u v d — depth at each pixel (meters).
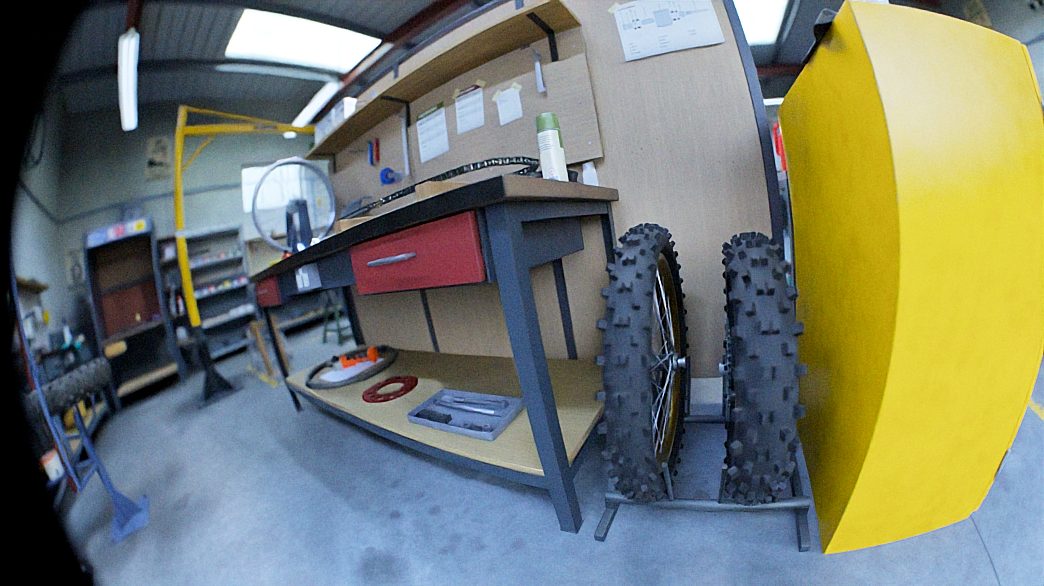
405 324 1.754
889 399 0.358
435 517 0.772
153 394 1.401
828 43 0.369
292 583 0.405
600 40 1.024
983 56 0.153
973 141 0.219
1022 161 0.165
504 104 1.181
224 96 2.429
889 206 0.330
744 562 0.511
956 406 0.298
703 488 0.784
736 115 0.935
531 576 0.576
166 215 1.907
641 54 0.984
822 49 0.402
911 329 0.328
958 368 0.293
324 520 0.684
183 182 2.112
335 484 0.873
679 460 0.870
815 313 0.760
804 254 0.838
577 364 1.273
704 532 0.633
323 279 0.918
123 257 1.131
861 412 0.434
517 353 0.620
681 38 0.917
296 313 3.852
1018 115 0.144
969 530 0.237
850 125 0.399
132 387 1.070
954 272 0.281
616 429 0.518
